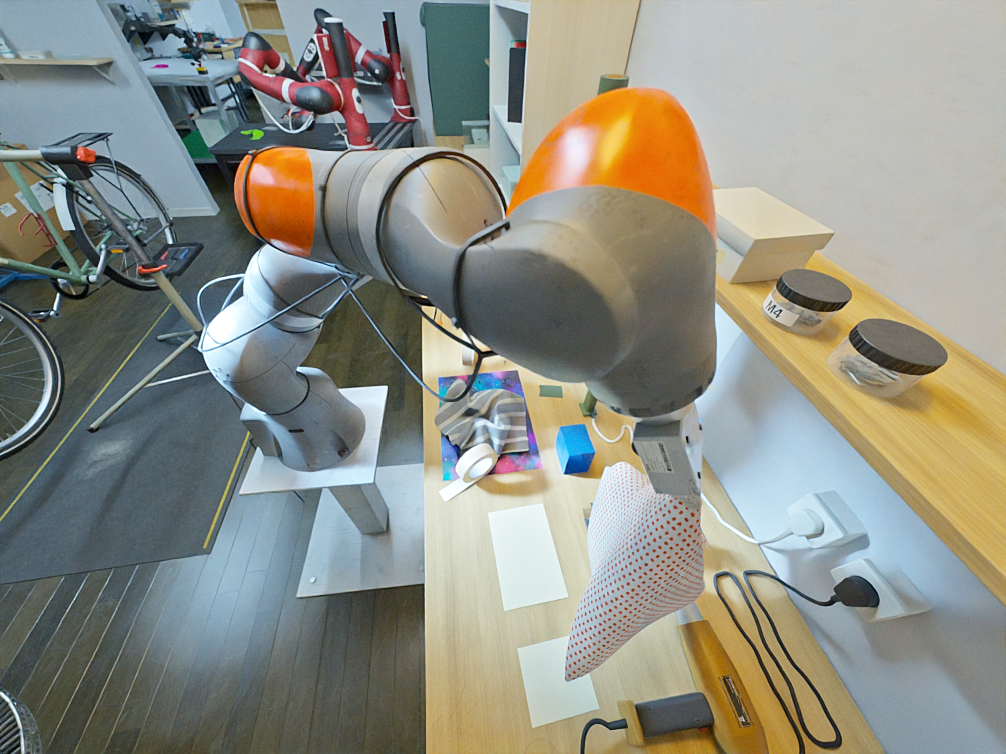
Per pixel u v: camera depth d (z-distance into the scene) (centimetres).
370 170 32.1
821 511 57.7
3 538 145.5
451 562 72.5
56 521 150.2
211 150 239.4
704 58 78.6
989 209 40.2
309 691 115.7
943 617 47.6
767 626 66.2
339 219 34.1
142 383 181.5
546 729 56.6
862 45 50.3
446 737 55.8
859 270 53.1
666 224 17.8
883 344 35.4
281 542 146.1
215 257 295.0
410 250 27.0
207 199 338.2
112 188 321.5
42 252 293.2
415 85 299.7
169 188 327.5
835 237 55.8
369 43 277.7
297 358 75.6
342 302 256.6
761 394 72.0
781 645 63.9
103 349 220.0
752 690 60.2
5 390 197.2
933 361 33.9
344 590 133.8
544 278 17.7
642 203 17.5
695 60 81.3
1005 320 39.8
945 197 43.5
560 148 20.0
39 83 268.8
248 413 88.9
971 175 41.3
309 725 110.5
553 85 109.7
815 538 59.1
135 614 129.0
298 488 91.5
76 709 112.4
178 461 169.4
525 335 20.2
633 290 18.0
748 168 70.1
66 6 244.7
